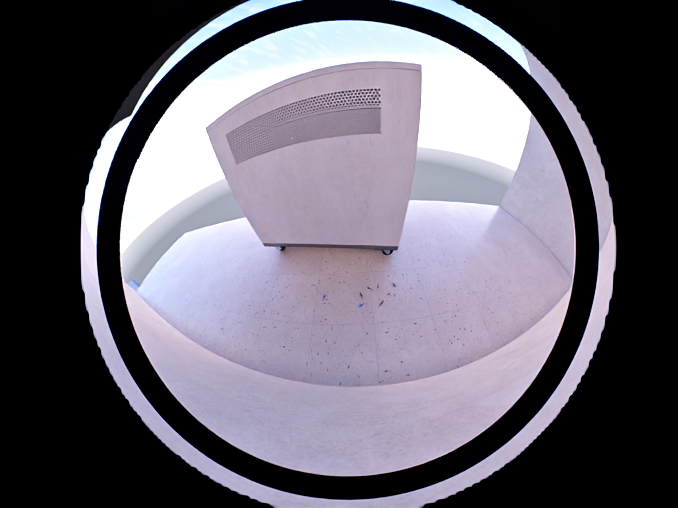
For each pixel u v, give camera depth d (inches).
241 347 17.89
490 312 17.82
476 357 13.10
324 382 14.67
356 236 27.58
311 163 17.79
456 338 16.58
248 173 19.18
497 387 3.43
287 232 29.26
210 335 18.53
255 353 17.43
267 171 18.95
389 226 24.60
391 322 21.09
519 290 18.51
